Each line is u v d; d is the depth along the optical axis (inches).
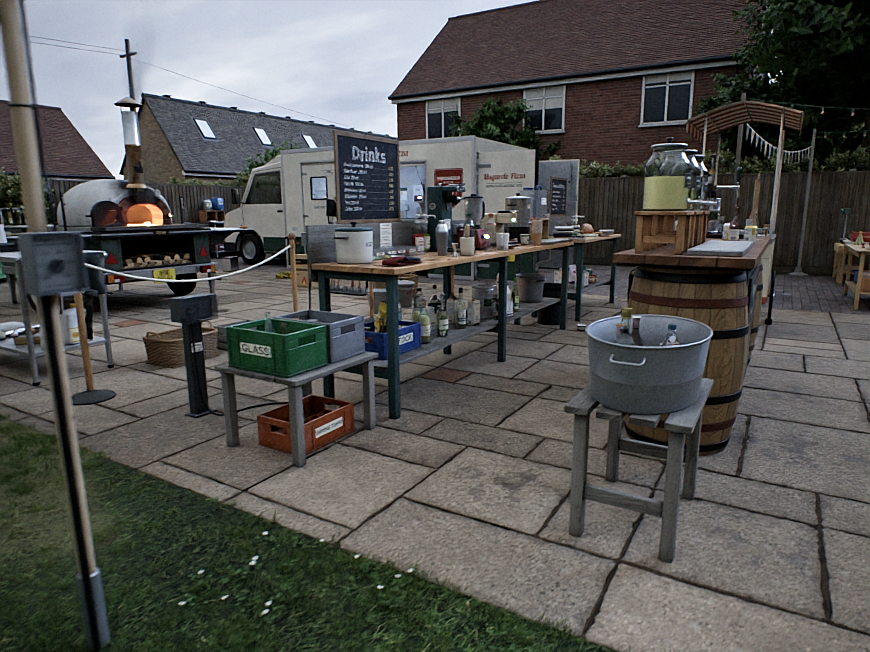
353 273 127.50
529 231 206.15
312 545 80.18
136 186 264.59
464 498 93.36
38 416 131.31
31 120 50.80
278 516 88.06
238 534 82.92
